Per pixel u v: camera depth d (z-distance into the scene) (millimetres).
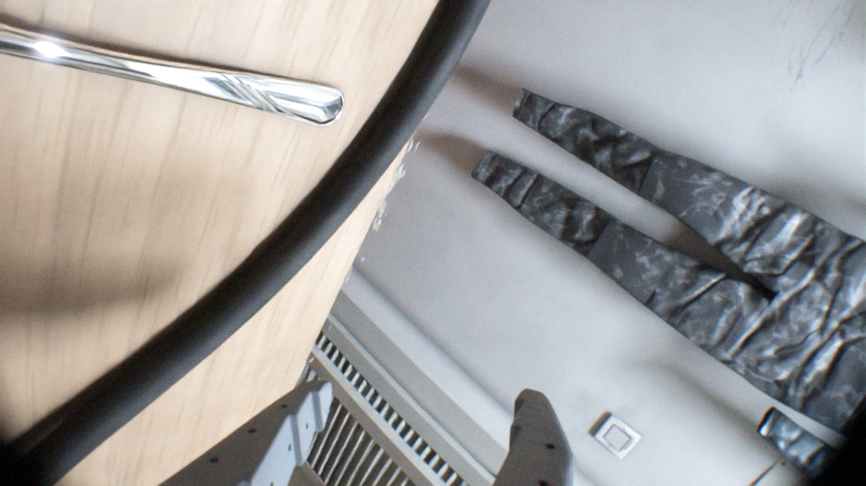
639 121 969
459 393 1113
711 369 868
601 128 930
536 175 1062
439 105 1261
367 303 1293
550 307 1071
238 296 130
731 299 787
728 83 870
